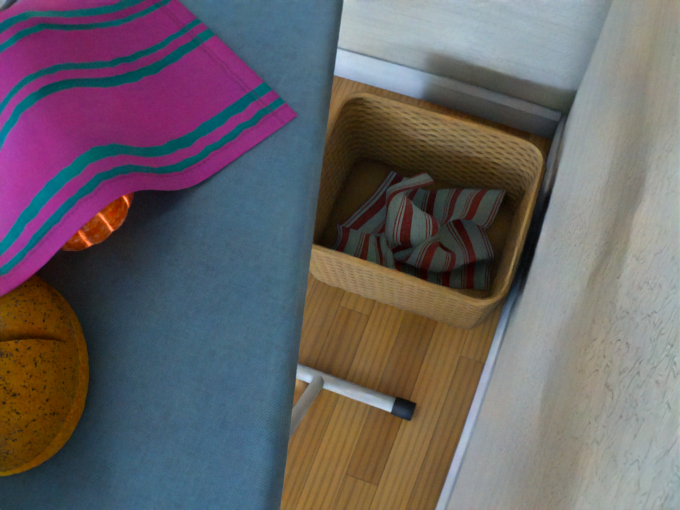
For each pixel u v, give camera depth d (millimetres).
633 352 297
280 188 370
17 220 325
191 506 315
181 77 399
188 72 400
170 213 369
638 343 293
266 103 389
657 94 420
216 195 371
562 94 1249
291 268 355
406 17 1220
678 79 366
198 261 358
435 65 1316
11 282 313
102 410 333
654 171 368
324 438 1189
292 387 347
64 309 326
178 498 316
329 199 1282
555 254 766
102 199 323
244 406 331
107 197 324
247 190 371
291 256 357
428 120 1197
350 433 1190
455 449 1170
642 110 463
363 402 1196
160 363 340
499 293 1057
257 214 366
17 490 320
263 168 375
